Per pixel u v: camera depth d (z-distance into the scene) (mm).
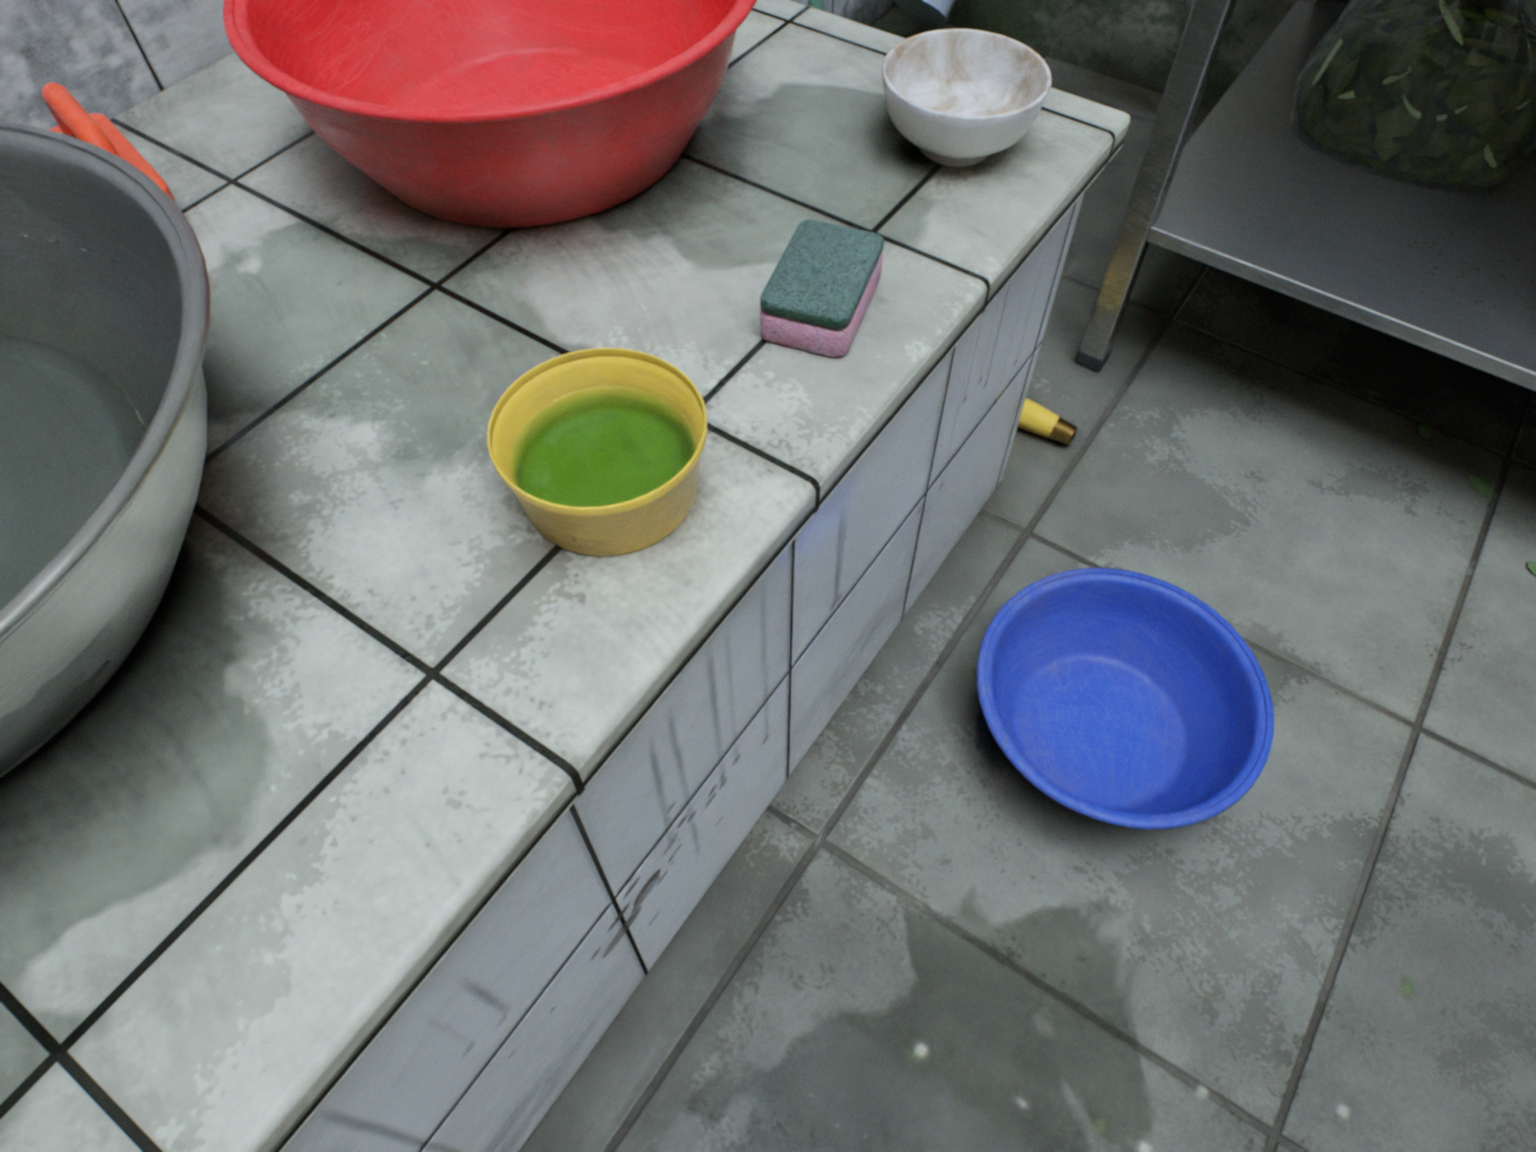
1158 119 930
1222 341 1213
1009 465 1096
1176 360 1190
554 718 457
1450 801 875
